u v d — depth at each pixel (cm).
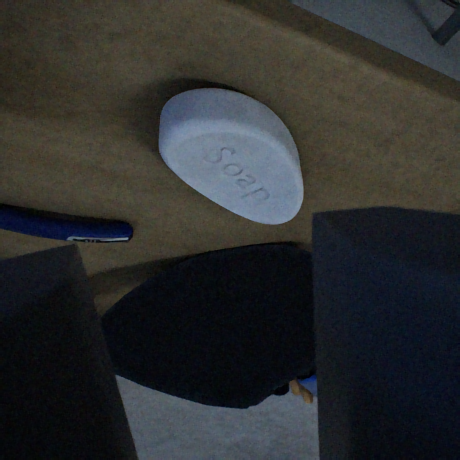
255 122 18.5
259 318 29.7
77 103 19.9
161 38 17.2
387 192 26.9
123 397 56.7
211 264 32.2
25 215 26.2
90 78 18.7
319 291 6.6
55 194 25.9
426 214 5.3
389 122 21.7
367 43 19.7
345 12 24.5
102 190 25.7
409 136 22.6
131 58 17.9
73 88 19.2
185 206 27.5
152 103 20.1
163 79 18.9
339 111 20.9
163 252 32.8
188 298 31.5
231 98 18.3
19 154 22.8
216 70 18.6
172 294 31.9
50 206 27.0
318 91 19.8
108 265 34.3
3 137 21.6
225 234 30.7
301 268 30.5
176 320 31.0
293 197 22.1
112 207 27.3
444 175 25.6
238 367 28.6
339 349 5.3
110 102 19.9
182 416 58.8
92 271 35.2
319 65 18.5
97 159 23.3
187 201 27.0
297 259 30.9
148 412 57.1
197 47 17.6
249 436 61.4
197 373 29.0
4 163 23.3
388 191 26.8
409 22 28.1
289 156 20.1
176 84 19.2
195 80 19.0
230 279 31.4
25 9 16.0
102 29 16.8
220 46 17.6
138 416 56.3
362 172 25.1
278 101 20.2
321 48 17.9
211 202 27.2
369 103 20.5
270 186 21.6
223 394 28.0
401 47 25.5
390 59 19.9
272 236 31.2
